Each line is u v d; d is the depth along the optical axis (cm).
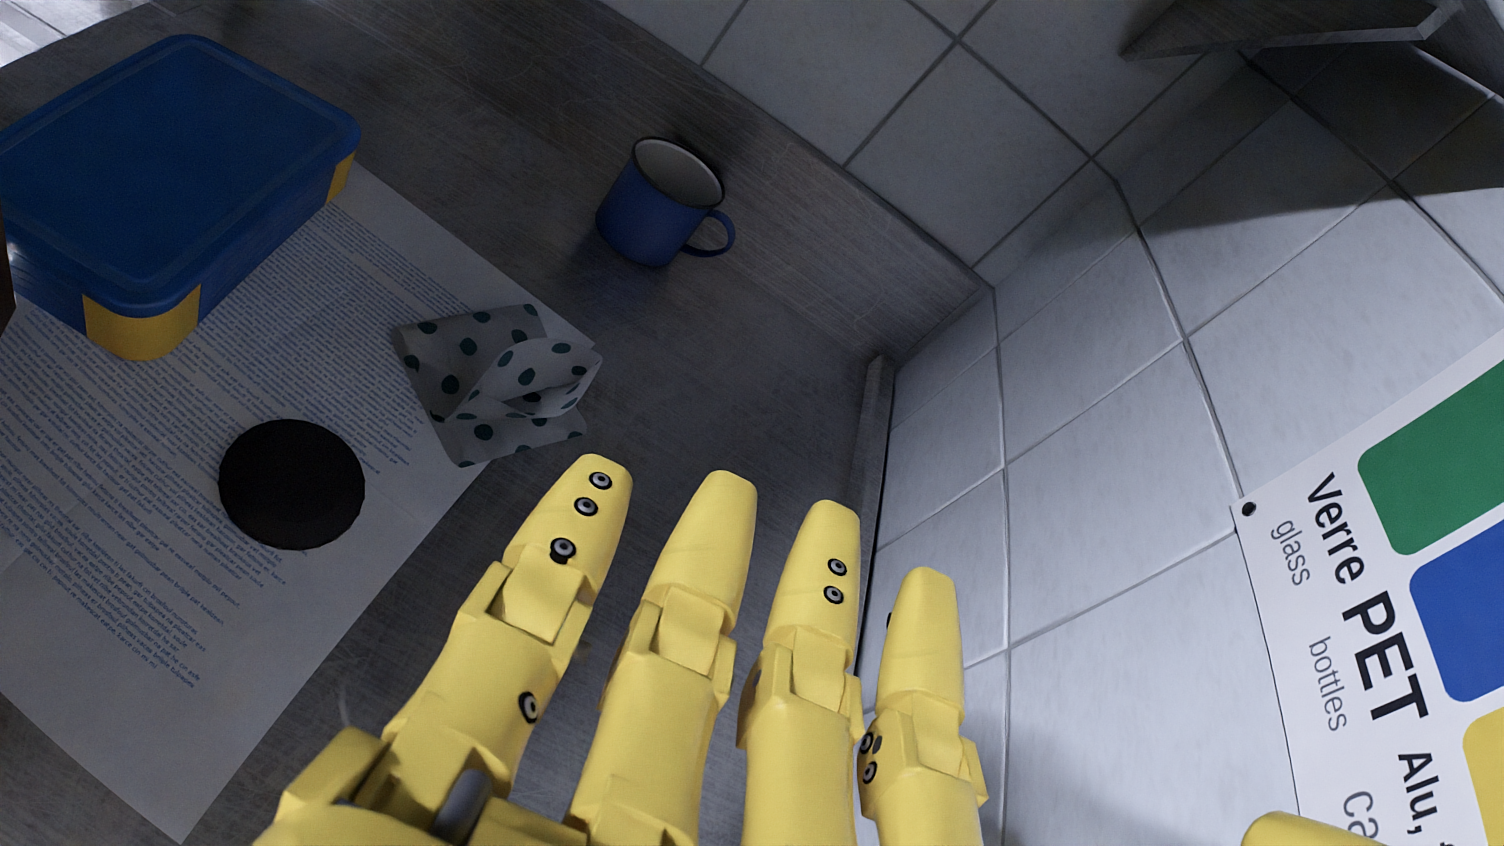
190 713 29.5
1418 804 17.6
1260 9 35.8
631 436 53.7
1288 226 37.2
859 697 10.6
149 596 31.0
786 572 12.5
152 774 27.2
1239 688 26.8
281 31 56.4
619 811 6.9
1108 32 50.6
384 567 38.8
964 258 67.8
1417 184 29.1
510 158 63.3
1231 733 25.9
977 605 45.8
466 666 7.8
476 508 44.0
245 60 45.6
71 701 26.6
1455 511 21.3
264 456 36.9
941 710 11.1
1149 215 51.4
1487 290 23.4
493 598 9.1
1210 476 34.4
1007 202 62.9
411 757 6.3
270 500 36.0
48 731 25.3
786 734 9.3
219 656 31.6
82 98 36.5
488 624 8.5
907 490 62.3
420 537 40.9
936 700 11.1
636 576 47.6
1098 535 39.7
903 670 11.4
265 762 30.4
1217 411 36.1
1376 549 23.9
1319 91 39.1
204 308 38.8
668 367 59.6
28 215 31.2
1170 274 45.7
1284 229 37.4
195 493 34.8
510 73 63.1
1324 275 33.1
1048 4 50.5
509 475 46.5
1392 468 24.8
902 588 13.3
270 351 41.4
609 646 43.9
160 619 30.8
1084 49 52.1
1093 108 55.1
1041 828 31.5
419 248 52.1
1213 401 36.7
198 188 38.3
